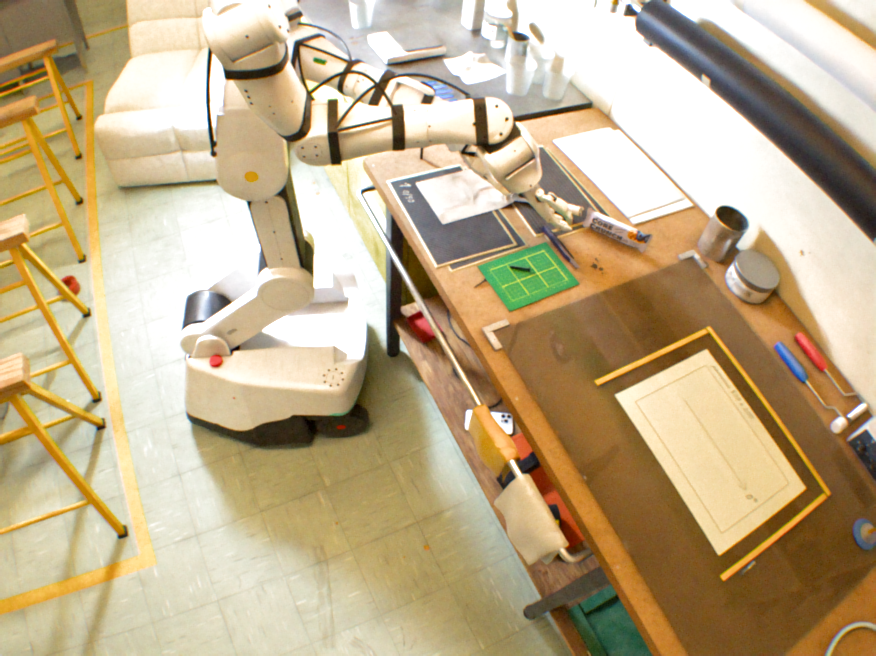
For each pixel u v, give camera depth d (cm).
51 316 164.6
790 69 99.8
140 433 185.9
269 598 159.2
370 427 195.2
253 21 69.5
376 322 220.3
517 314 114.8
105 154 232.5
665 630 80.7
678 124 136.6
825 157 87.7
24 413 123.5
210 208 250.3
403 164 138.9
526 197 109.0
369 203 201.6
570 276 121.3
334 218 250.8
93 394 188.4
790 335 117.2
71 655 139.8
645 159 148.4
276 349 166.4
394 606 161.3
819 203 105.8
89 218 243.2
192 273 228.0
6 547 155.5
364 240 227.1
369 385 204.5
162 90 232.3
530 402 103.5
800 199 110.2
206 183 260.0
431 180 135.7
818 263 111.1
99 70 321.8
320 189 261.2
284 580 162.9
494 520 179.3
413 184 134.6
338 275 185.6
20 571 151.9
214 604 156.1
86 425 185.2
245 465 183.4
